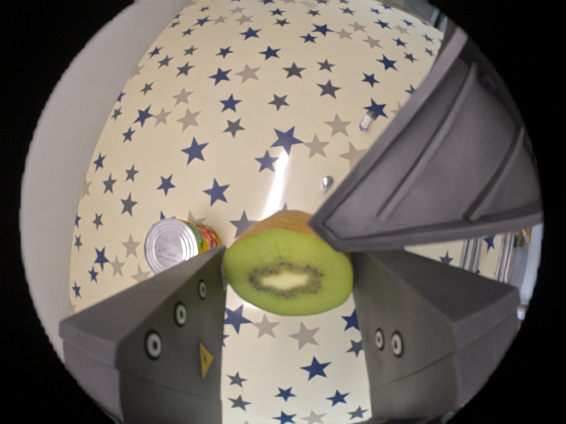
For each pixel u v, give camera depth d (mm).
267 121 379
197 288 77
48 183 274
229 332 353
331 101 378
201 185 375
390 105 373
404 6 1069
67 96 240
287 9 406
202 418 54
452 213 51
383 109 373
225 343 352
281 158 373
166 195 377
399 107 372
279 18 403
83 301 369
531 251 702
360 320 91
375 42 388
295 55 390
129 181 383
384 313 64
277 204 367
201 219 370
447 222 51
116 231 377
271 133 377
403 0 983
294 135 375
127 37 316
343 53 387
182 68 400
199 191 374
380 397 60
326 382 338
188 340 62
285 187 368
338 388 336
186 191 375
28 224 215
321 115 376
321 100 379
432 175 52
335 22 396
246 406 339
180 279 70
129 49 352
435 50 383
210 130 383
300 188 367
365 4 403
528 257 731
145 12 302
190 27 414
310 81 383
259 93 385
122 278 369
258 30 401
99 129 388
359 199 59
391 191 56
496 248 339
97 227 380
